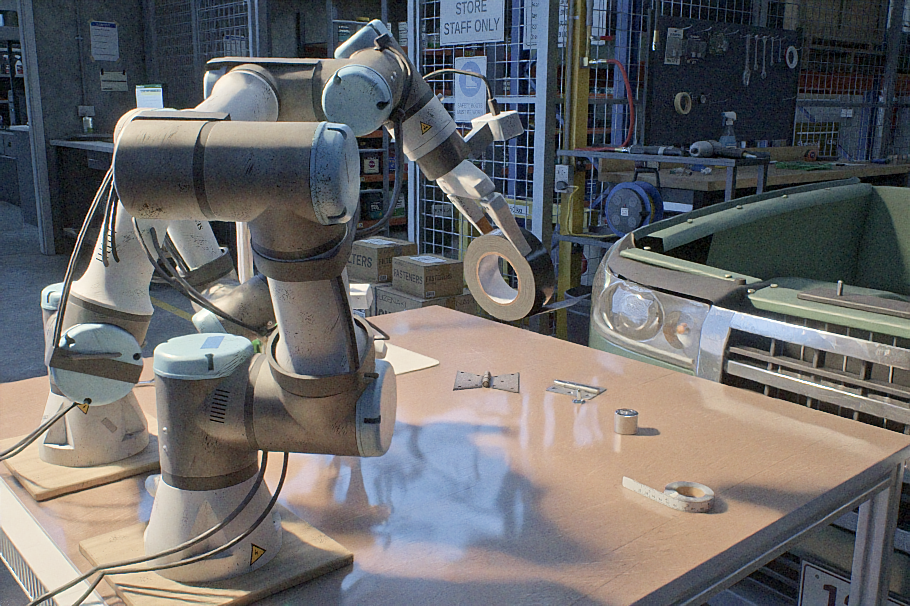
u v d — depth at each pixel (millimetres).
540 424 1209
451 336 1667
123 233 918
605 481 1027
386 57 849
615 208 3533
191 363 760
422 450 1114
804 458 1101
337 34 7475
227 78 792
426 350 1570
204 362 761
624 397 1326
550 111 3745
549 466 1068
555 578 815
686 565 840
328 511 944
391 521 923
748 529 914
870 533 1201
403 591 790
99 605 770
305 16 7940
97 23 6809
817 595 1380
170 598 758
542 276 952
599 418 1235
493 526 914
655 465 1074
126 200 638
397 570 826
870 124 6109
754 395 1341
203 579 783
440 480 1025
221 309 954
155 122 645
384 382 768
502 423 1212
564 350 1579
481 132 938
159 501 802
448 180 949
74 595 785
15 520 925
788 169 4182
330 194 615
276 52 7817
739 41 4381
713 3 4549
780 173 3916
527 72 4945
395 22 8573
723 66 4331
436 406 1278
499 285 1017
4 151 10203
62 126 6775
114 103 6995
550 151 3787
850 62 5461
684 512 950
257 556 805
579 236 3735
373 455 775
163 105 6197
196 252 1053
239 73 791
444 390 1350
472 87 4057
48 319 1020
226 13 7461
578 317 3567
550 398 1318
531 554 858
